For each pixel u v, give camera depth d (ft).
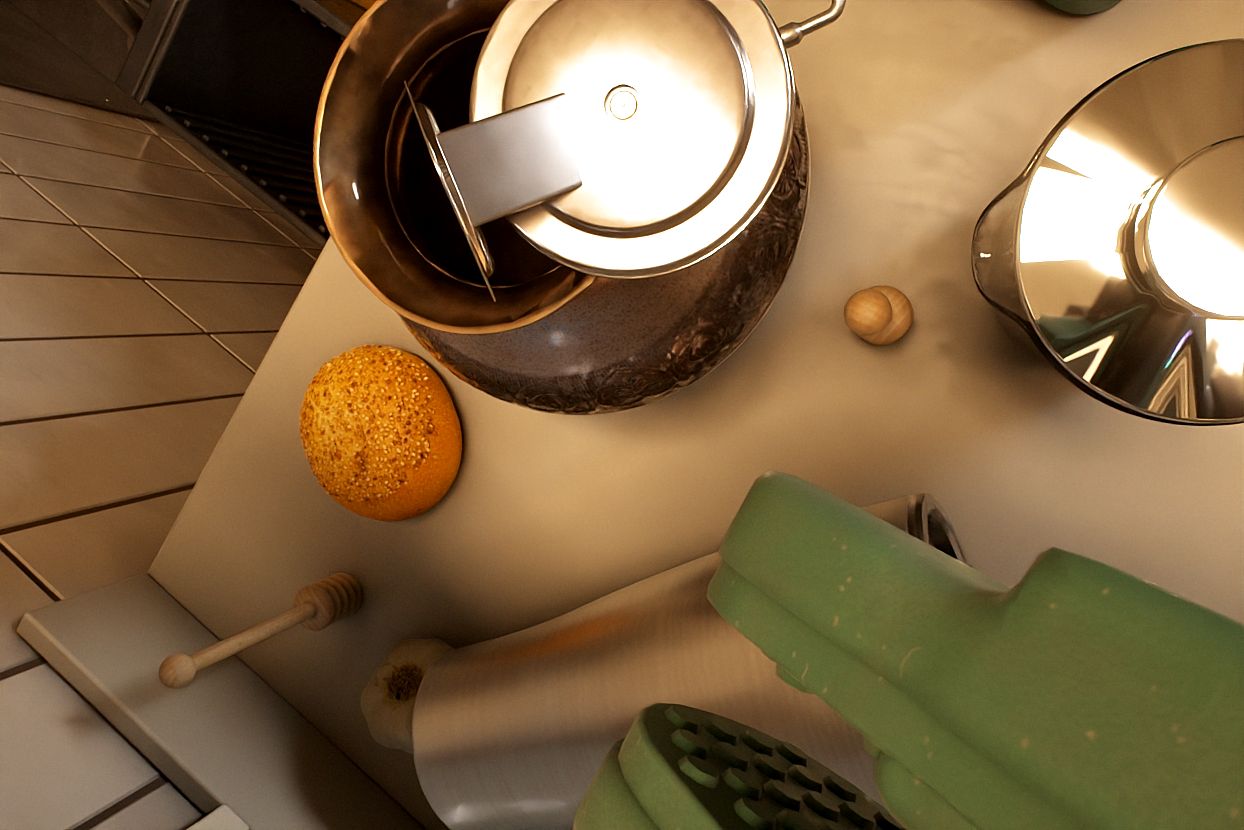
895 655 0.173
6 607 1.421
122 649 1.418
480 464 1.364
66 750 1.281
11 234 2.384
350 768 1.481
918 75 1.118
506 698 1.123
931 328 1.147
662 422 1.270
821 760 0.915
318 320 1.422
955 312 1.137
